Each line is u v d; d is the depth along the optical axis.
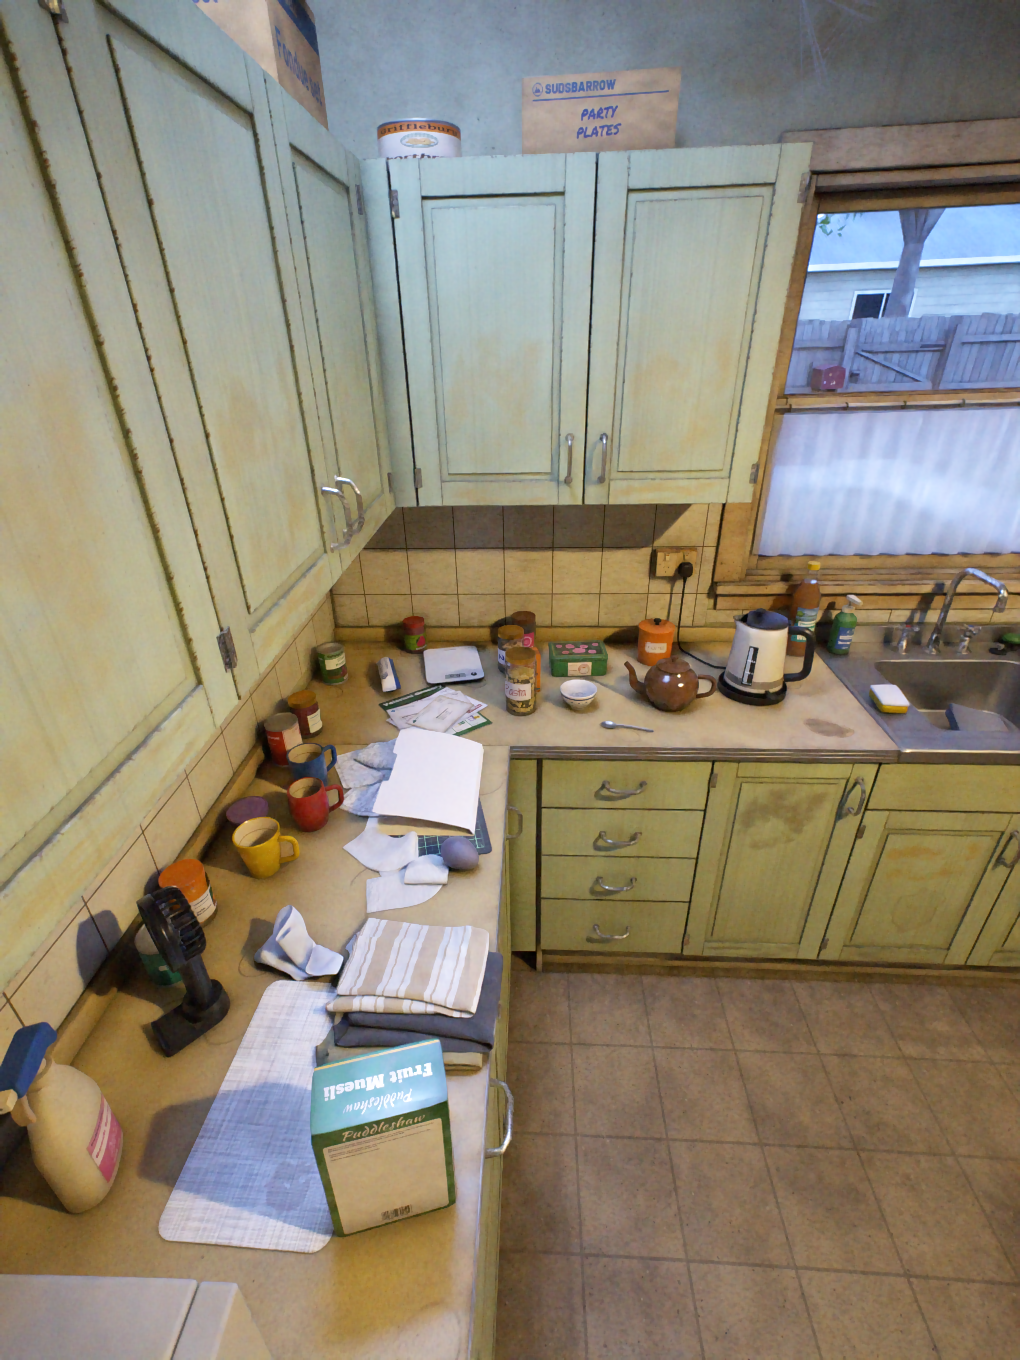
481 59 1.421
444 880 1.163
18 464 0.436
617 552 1.937
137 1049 0.920
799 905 1.800
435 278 1.350
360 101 1.464
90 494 0.504
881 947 1.867
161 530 0.594
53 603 0.466
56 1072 0.704
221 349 0.712
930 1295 1.354
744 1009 1.899
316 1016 0.953
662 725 1.629
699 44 1.395
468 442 1.502
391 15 1.395
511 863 1.772
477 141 1.488
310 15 1.144
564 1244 1.429
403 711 1.703
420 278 1.346
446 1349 0.648
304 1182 0.771
